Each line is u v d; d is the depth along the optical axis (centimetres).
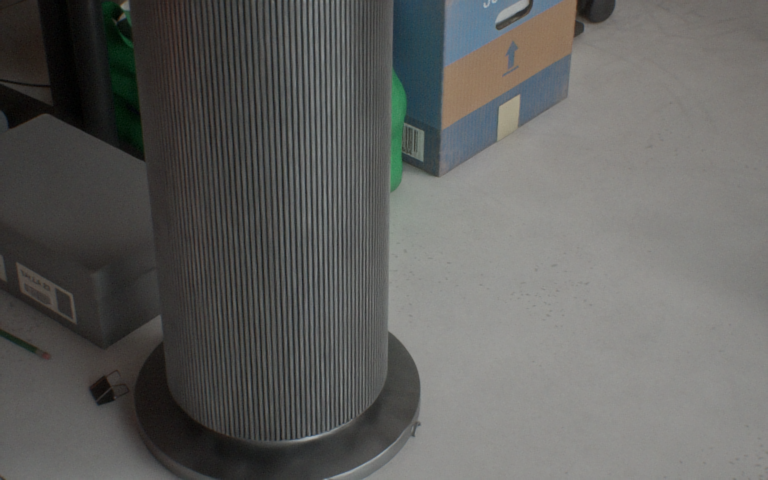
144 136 140.1
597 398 164.2
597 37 235.8
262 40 124.8
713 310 177.4
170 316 149.0
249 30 124.3
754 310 177.4
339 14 126.0
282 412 149.3
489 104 203.9
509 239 189.6
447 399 164.0
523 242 189.1
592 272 183.7
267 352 146.6
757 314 176.8
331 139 132.9
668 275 183.2
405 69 196.7
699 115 215.4
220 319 143.4
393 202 196.7
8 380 166.9
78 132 189.3
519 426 160.4
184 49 127.2
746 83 223.2
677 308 177.7
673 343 172.2
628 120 214.4
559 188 199.5
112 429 160.1
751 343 172.3
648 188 199.5
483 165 204.4
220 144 131.3
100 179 180.2
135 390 162.0
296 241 137.7
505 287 181.1
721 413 162.3
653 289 180.8
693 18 241.0
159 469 155.0
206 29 125.0
